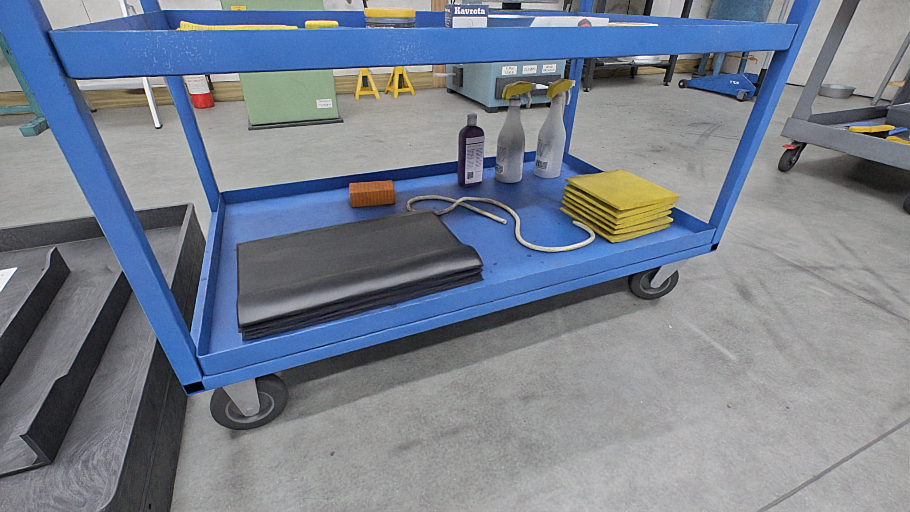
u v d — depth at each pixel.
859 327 1.031
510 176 1.260
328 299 0.705
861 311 1.085
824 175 1.940
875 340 0.992
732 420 0.796
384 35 0.482
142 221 1.163
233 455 0.720
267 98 2.398
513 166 1.244
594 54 0.605
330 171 1.887
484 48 0.536
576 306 1.084
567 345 0.962
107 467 0.593
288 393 0.834
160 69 0.417
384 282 0.743
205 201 1.596
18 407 0.675
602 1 3.234
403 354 0.930
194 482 0.680
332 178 1.199
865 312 1.082
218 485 0.676
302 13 0.972
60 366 0.750
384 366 0.899
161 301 0.535
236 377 0.641
